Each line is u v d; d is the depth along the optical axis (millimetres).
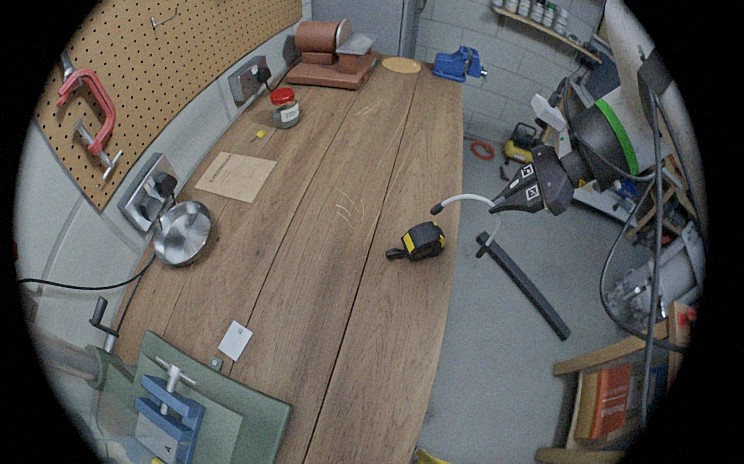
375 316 451
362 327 441
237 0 469
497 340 1262
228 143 670
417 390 385
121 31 224
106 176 306
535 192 303
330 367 404
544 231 1629
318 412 363
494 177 1861
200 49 451
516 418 1018
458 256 1521
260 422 322
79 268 301
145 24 268
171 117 459
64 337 242
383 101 775
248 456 287
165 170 474
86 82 194
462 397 1112
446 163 642
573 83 1260
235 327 423
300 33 734
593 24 873
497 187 1811
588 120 215
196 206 523
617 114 176
